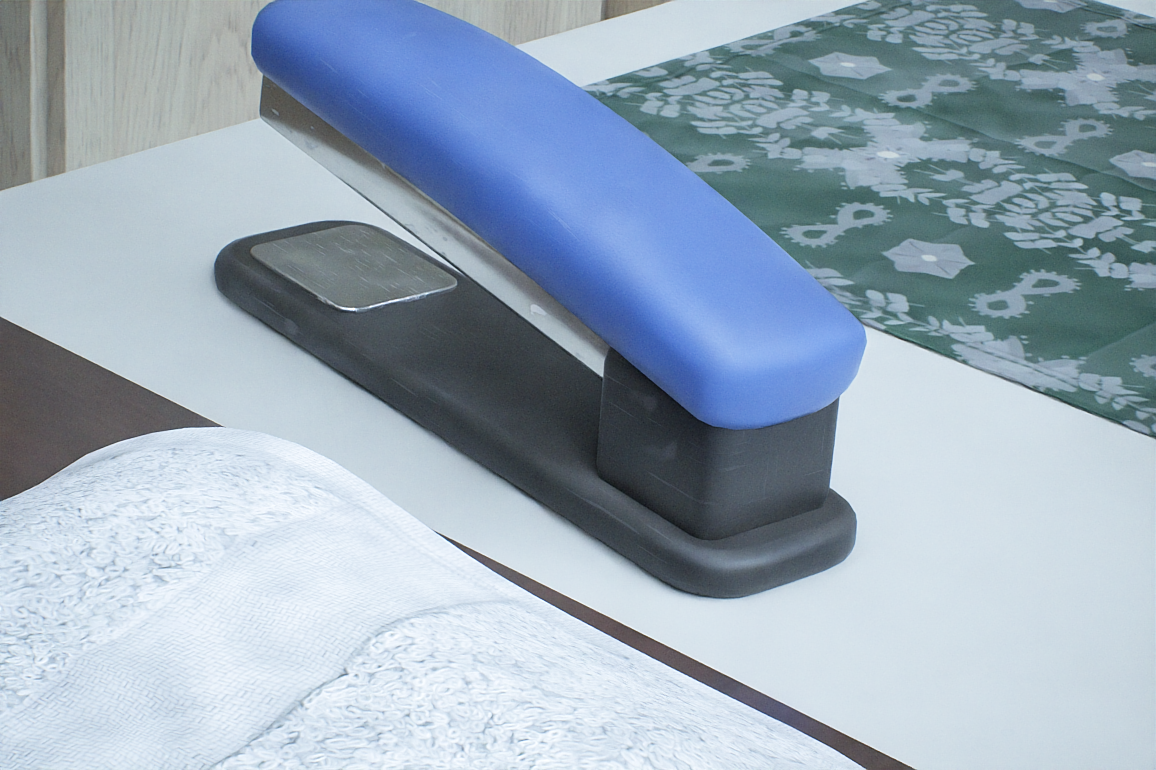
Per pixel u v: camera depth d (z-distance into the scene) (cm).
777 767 37.4
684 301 46.4
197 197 60.8
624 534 47.6
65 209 59.7
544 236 47.9
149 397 51.4
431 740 35.9
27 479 48.4
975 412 54.0
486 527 48.7
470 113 49.9
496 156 49.0
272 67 53.4
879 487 51.0
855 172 64.5
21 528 40.2
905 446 52.5
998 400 54.6
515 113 50.0
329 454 50.7
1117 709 44.8
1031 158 66.1
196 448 43.3
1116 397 54.9
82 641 37.5
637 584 47.3
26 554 39.4
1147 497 51.4
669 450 47.1
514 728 36.2
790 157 65.1
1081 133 67.8
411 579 40.4
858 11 74.9
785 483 47.5
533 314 50.0
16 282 56.3
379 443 51.2
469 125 49.6
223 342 54.5
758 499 47.3
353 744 35.7
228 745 35.5
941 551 49.0
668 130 66.1
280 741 35.7
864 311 57.6
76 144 184.9
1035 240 61.6
